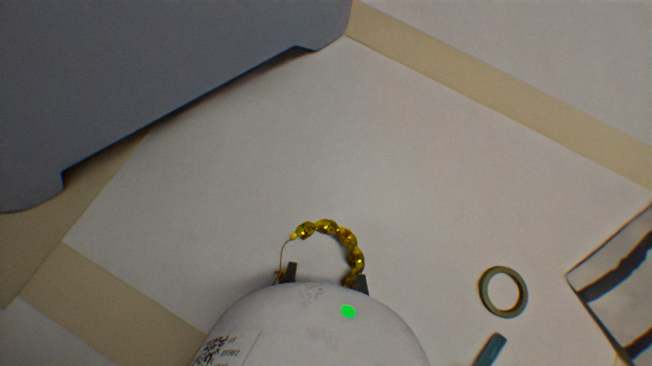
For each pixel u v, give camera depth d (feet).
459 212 0.446
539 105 0.503
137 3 0.241
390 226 0.434
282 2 0.344
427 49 0.518
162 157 0.439
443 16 0.540
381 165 0.457
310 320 0.194
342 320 0.199
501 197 0.456
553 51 0.536
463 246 0.433
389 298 0.408
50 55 0.235
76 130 0.325
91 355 0.367
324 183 0.444
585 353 0.405
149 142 0.443
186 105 0.463
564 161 0.479
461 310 0.409
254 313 0.207
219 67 0.380
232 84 0.477
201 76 0.374
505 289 0.421
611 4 0.575
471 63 0.516
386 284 0.412
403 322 0.241
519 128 0.490
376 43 0.515
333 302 0.218
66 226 0.404
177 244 0.408
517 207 0.454
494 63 0.520
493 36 0.536
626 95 0.521
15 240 0.395
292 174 0.445
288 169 0.446
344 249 0.421
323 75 0.492
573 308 0.420
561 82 0.519
